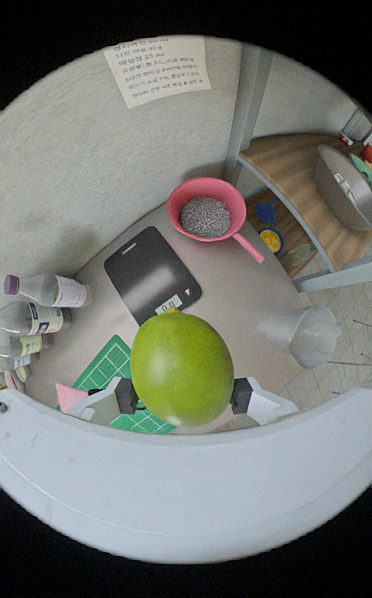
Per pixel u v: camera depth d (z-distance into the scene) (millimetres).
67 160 139
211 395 62
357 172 171
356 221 198
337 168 220
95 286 404
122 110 110
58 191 176
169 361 63
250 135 227
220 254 389
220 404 66
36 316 266
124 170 234
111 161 197
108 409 69
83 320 402
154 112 138
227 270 386
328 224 257
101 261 406
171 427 371
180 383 60
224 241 389
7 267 191
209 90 112
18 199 122
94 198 249
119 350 389
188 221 379
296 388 1097
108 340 395
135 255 382
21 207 138
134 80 60
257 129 251
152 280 377
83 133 114
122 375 385
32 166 99
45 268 298
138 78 58
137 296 377
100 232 351
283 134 286
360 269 186
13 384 391
